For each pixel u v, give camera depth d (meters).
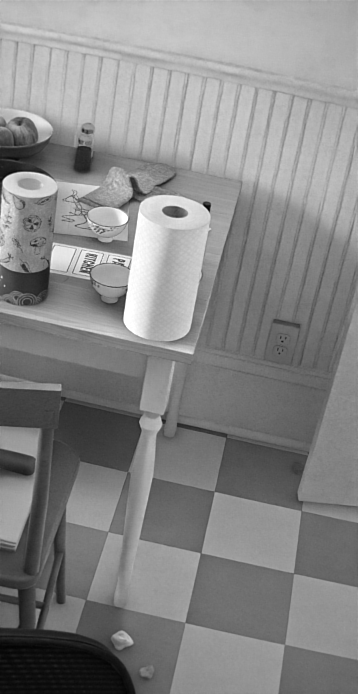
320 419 2.591
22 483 1.962
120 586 2.324
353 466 2.656
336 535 2.654
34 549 1.753
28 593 1.854
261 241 2.617
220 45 2.365
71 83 2.473
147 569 2.470
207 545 2.563
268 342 2.750
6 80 2.495
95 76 2.452
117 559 2.482
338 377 2.497
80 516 2.582
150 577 2.450
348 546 2.627
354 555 2.603
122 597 2.340
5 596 2.109
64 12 2.383
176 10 2.337
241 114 2.443
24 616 1.885
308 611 2.429
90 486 2.675
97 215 2.189
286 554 2.575
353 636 2.383
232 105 2.434
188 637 2.317
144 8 2.347
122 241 2.191
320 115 2.411
